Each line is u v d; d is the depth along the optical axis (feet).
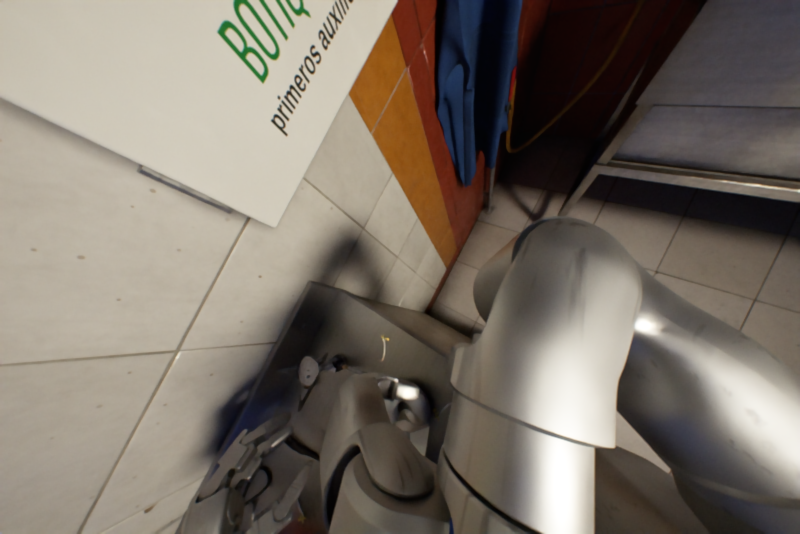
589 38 2.699
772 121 1.372
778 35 1.036
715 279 2.817
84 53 0.284
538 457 0.207
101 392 0.707
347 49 0.556
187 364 0.892
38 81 0.268
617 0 2.341
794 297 2.532
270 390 1.316
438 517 0.243
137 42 0.312
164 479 1.030
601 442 0.205
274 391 1.351
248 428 1.298
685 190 3.134
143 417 0.844
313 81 0.522
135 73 0.321
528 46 2.592
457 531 0.215
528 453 0.210
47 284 0.536
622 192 3.434
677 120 1.587
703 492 0.299
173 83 0.353
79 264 0.563
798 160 1.477
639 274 0.307
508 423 0.226
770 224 2.734
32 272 0.512
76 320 0.598
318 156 0.981
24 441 0.614
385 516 0.235
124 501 0.918
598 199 3.549
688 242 2.998
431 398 1.075
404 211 1.823
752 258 2.730
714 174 1.759
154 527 1.098
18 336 0.533
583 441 0.201
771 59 1.105
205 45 0.364
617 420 2.886
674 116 1.575
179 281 0.752
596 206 3.532
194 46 0.355
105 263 0.598
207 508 0.636
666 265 3.035
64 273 0.549
